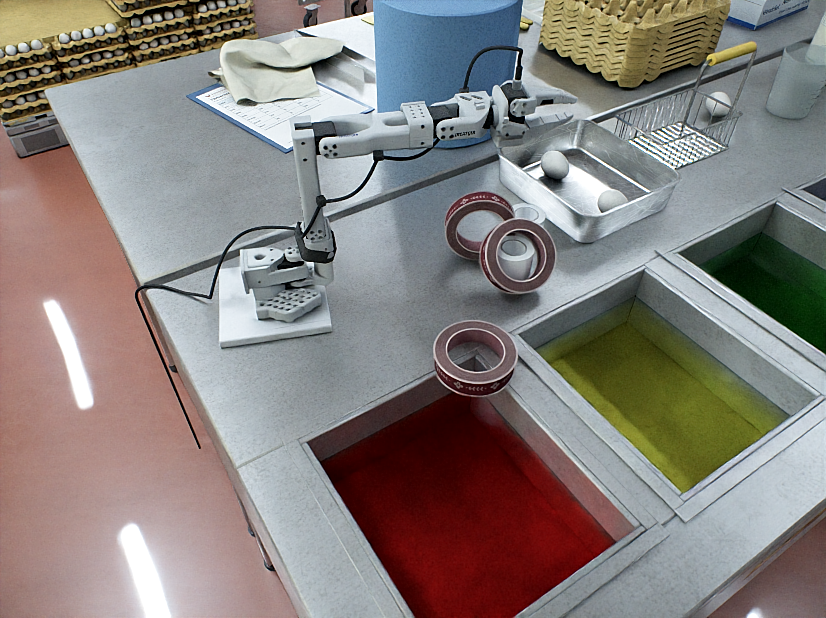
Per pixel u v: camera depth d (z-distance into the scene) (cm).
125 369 194.4
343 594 60.7
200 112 127.5
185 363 81.1
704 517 66.2
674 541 64.4
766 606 144.8
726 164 113.8
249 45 138.0
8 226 244.8
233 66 135.2
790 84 135.9
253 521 81.4
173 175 111.5
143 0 269.4
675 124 123.8
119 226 101.2
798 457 71.3
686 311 89.4
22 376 192.5
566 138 114.3
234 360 81.4
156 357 197.8
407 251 96.8
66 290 219.4
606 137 110.9
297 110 127.3
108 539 156.2
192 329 85.3
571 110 127.9
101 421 180.9
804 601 145.6
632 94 132.7
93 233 241.7
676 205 105.0
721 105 122.8
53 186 263.9
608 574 61.6
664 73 139.7
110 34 270.2
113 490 165.6
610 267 94.1
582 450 71.5
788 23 159.5
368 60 139.6
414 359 81.5
